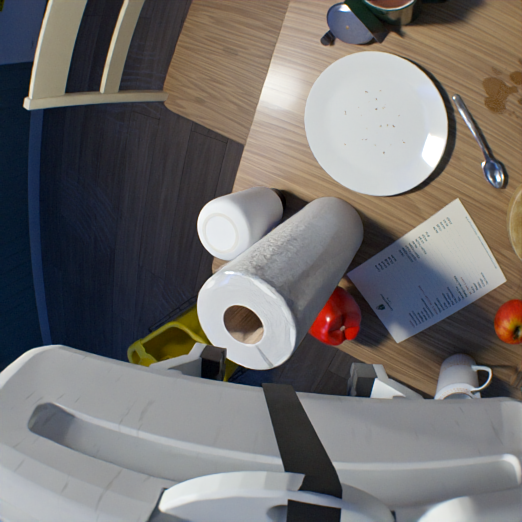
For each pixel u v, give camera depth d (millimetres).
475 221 454
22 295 2340
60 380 104
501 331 430
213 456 87
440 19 375
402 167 471
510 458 78
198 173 1535
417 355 563
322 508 57
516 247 412
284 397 111
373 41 430
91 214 1948
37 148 1976
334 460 85
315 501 57
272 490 58
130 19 694
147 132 1579
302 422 91
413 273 520
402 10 327
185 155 1532
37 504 57
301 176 551
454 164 443
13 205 1983
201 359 157
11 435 71
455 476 77
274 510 62
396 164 475
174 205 1651
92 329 2375
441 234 481
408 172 467
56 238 2210
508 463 77
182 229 1678
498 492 54
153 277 1879
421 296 525
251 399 113
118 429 90
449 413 105
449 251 483
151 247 1810
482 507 50
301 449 75
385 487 76
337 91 473
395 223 511
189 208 1619
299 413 97
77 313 2401
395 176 478
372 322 581
